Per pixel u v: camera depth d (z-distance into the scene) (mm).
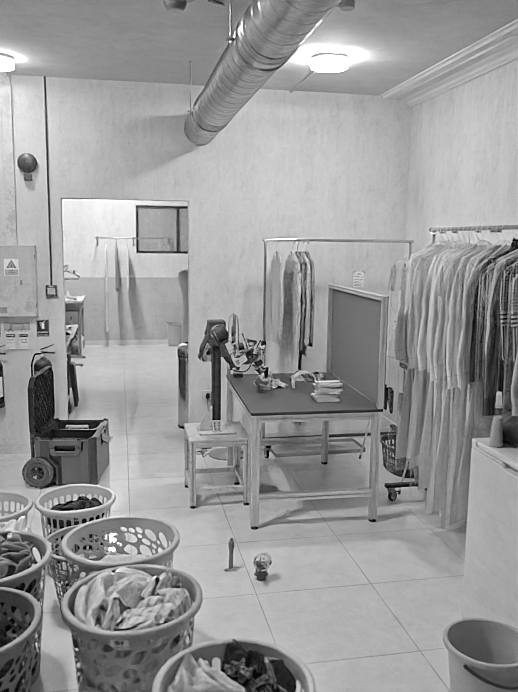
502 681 2463
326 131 5888
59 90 5425
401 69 5034
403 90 5638
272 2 2474
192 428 4850
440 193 5473
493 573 2881
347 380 5063
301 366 5671
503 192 4578
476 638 2741
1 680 2154
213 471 5042
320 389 4471
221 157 5747
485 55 4548
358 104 5907
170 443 6116
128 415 7074
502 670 2433
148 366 9831
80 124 5492
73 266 11464
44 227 5555
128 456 5735
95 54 4726
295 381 5144
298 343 5582
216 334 4502
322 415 4271
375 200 6064
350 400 4546
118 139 5566
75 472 4997
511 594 2749
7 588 2487
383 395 4310
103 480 5156
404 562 3890
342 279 6112
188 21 3990
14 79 5349
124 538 3380
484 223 4823
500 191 4614
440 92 5413
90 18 3957
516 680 2481
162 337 11932
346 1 3593
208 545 4077
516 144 4419
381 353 4266
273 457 5754
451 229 4300
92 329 11678
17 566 2653
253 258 5927
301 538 4189
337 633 3176
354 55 4673
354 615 3331
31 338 5664
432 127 5591
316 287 6076
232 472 5369
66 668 2893
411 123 5988
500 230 3705
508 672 2456
